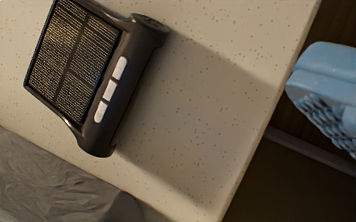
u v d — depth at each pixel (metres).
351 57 0.068
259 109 0.262
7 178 0.249
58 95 0.280
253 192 0.809
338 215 0.837
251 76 0.259
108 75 0.257
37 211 0.232
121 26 0.248
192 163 0.282
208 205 0.287
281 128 1.142
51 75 0.280
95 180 0.291
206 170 0.281
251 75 0.259
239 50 0.257
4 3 0.287
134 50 0.247
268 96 0.259
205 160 0.279
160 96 0.276
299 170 0.976
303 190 0.888
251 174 0.875
